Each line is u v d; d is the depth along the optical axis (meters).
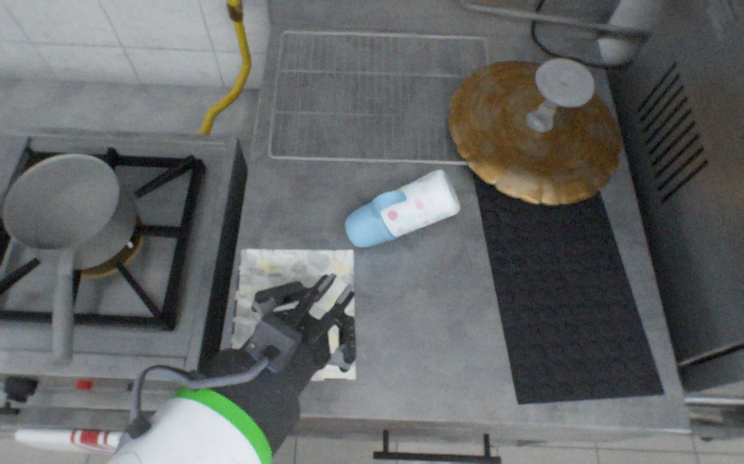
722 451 1.513
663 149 0.848
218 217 0.850
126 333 0.772
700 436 1.427
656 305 0.765
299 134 0.893
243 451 0.392
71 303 0.637
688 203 0.778
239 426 0.398
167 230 0.795
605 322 0.748
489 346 0.732
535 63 0.958
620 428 0.686
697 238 0.754
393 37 1.003
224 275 0.871
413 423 0.708
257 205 0.828
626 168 0.875
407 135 0.897
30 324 0.775
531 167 0.838
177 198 0.878
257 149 0.877
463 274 0.781
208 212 0.868
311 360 0.494
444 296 0.765
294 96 0.931
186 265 0.823
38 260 0.770
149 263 0.824
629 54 1.072
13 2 1.015
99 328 0.774
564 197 0.831
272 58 0.971
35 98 1.169
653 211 0.869
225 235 0.866
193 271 0.819
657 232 0.854
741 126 0.677
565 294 0.766
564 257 0.793
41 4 1.017
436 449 1.500
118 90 1.184
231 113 1.162
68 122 1.140
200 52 1.115
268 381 0.435
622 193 0.852
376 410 0.690
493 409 0.693
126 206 0.762
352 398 0.696
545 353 0.725
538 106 0.894
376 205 0.712
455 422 0.686
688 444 1.520
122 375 0.732
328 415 0.686
